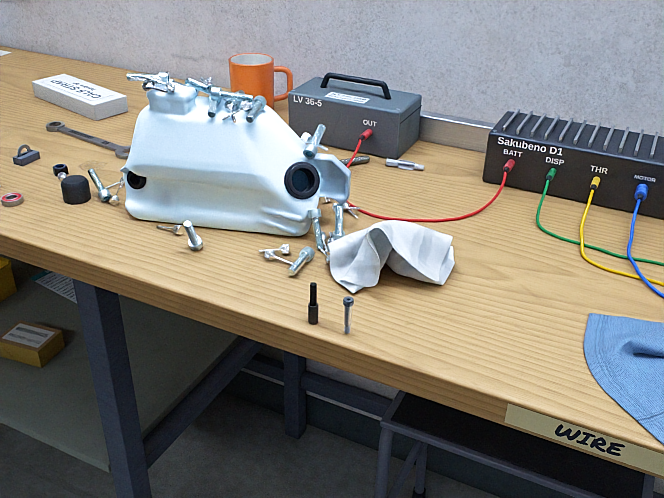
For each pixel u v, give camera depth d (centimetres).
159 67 148.2
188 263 83.5
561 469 106.8
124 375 102.3
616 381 66.2
